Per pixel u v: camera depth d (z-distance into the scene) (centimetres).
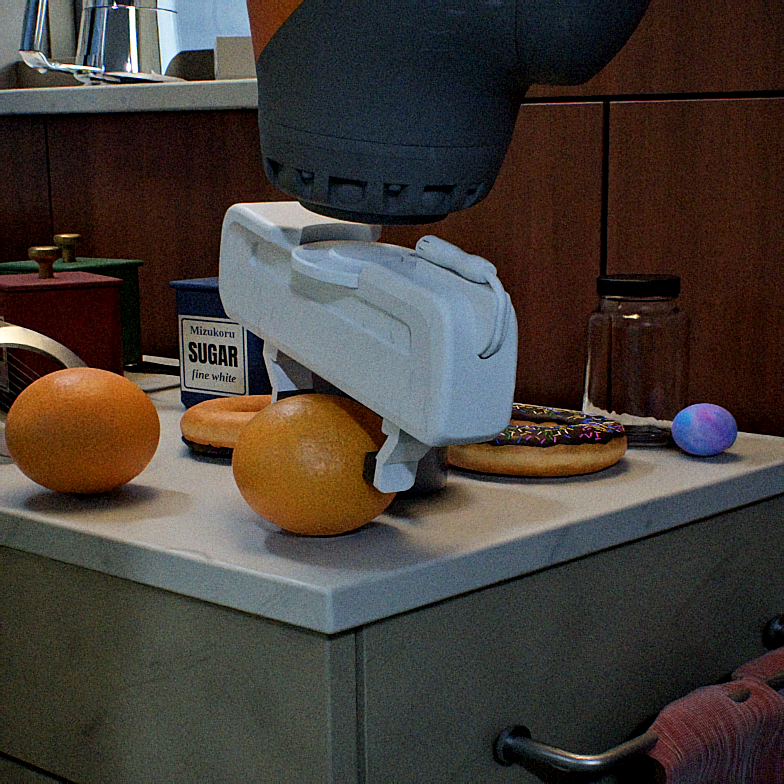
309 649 68.5
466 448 86.4
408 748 72.3
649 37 102.3
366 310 67.7
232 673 72.3
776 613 95.0
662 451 93.7
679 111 101.8
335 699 68.6
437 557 70.6
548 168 109.3
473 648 74.6
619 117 104.8
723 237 101.4
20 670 84.0
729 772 78.2
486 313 62.3
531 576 77.0
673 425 91.5
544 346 112.3
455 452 87.1
